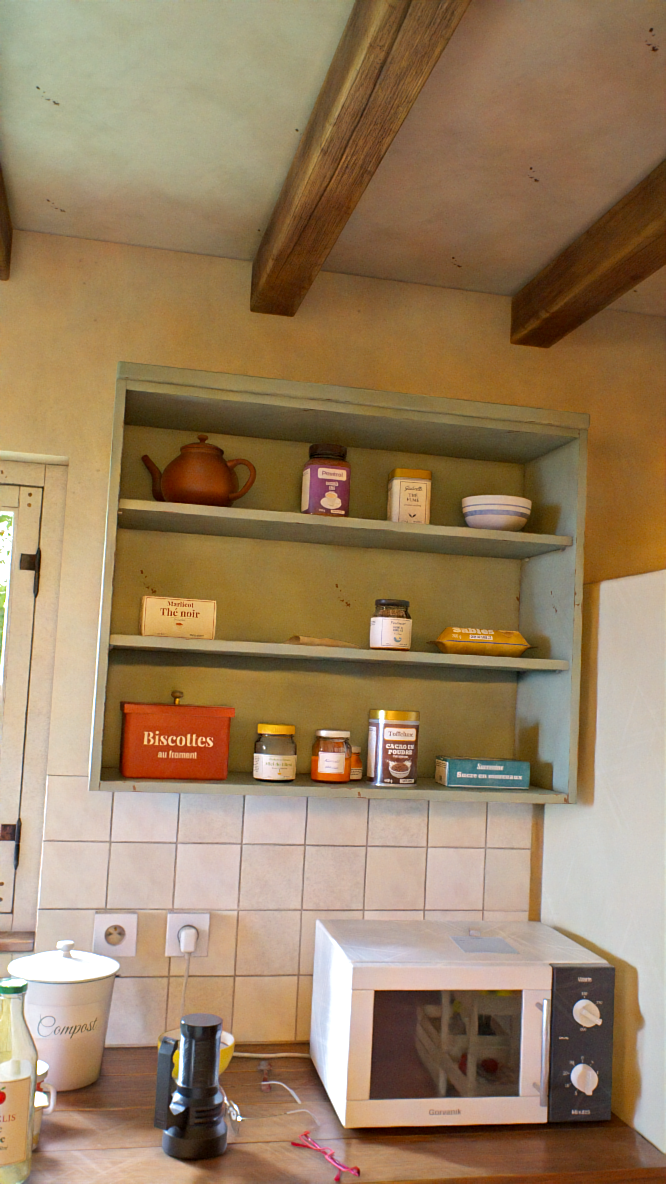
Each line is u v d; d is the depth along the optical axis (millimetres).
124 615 2149
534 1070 1800
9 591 2214
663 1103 1752
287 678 2213
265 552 2220
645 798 1873
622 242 1884
